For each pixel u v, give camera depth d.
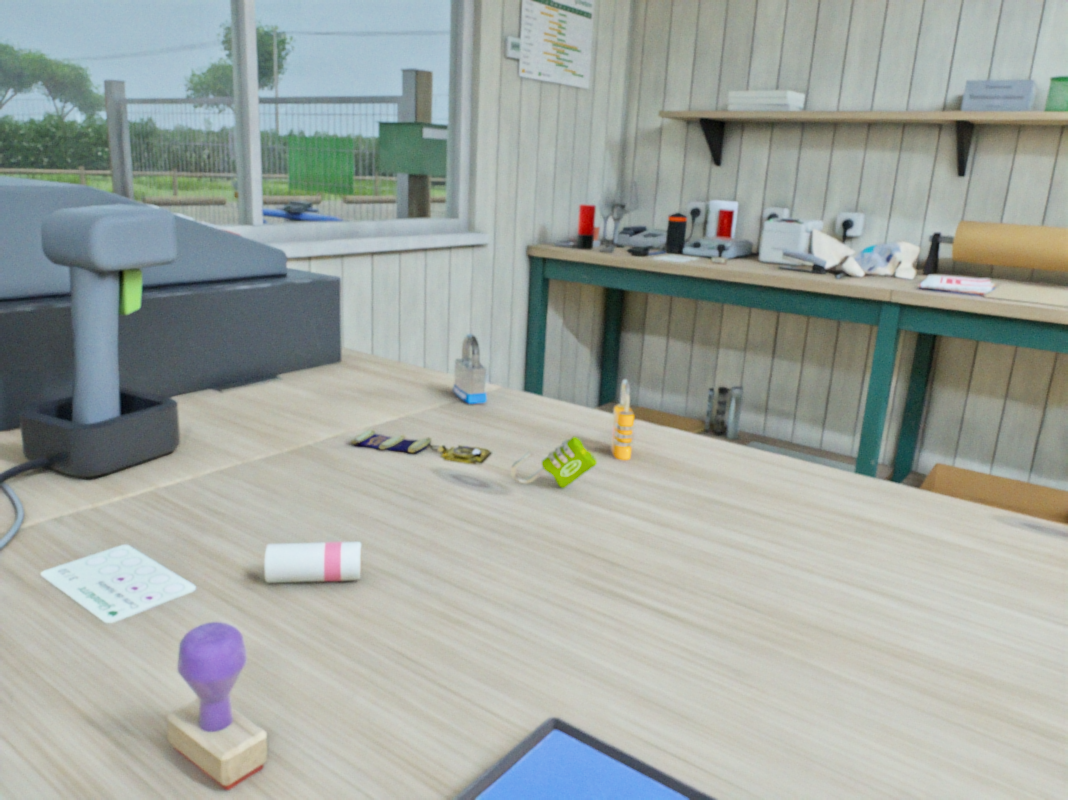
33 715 0.381
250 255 0.963
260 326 0.946
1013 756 0.386
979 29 2.507
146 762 0.356
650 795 0.332
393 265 2.417
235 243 0.944
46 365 0.766
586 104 3.035
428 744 0.375
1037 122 2.383
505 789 0.331
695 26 3.031
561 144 2.960
